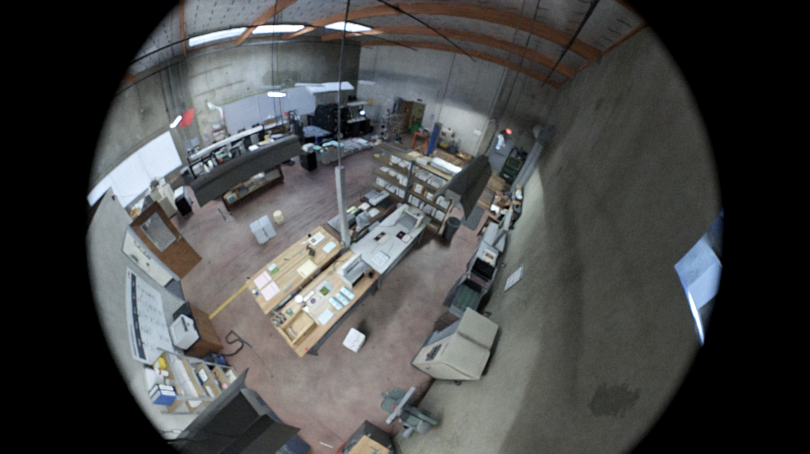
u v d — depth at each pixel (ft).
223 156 13.259
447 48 21.315
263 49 14.646
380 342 9.820
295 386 6.824
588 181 4.883
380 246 11.227
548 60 9.901
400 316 11.209
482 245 12.641
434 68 24.975
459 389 5.578
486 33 10.982
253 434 0.768
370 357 9.075
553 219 7.095
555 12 3.178
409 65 26.688
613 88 3.282
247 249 11.924
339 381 7.719
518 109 21.984
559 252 5.305
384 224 12.552
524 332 4.676
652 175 1.620
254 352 7.320
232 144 16.422
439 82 26.261
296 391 6.637
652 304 1.031
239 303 8.995
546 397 2.085
